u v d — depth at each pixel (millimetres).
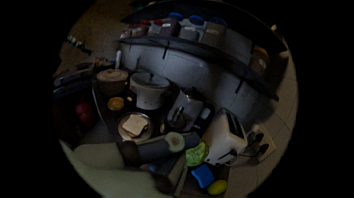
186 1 171
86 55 428
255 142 153
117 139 212
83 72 335
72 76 207
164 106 535
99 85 425
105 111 287
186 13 302
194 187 122
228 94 420
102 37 509
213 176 151
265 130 127
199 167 194
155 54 602
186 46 301
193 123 350
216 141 212
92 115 645
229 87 406
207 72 454
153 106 409
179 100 324
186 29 279
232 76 378
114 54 889
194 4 183
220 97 453
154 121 384
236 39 280
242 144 152
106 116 269
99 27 341
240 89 369
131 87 358
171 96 640
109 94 377
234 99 405
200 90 511
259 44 173
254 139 170
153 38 313
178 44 313
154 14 373
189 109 298
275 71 126
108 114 285
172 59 544
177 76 565
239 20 138
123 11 439
